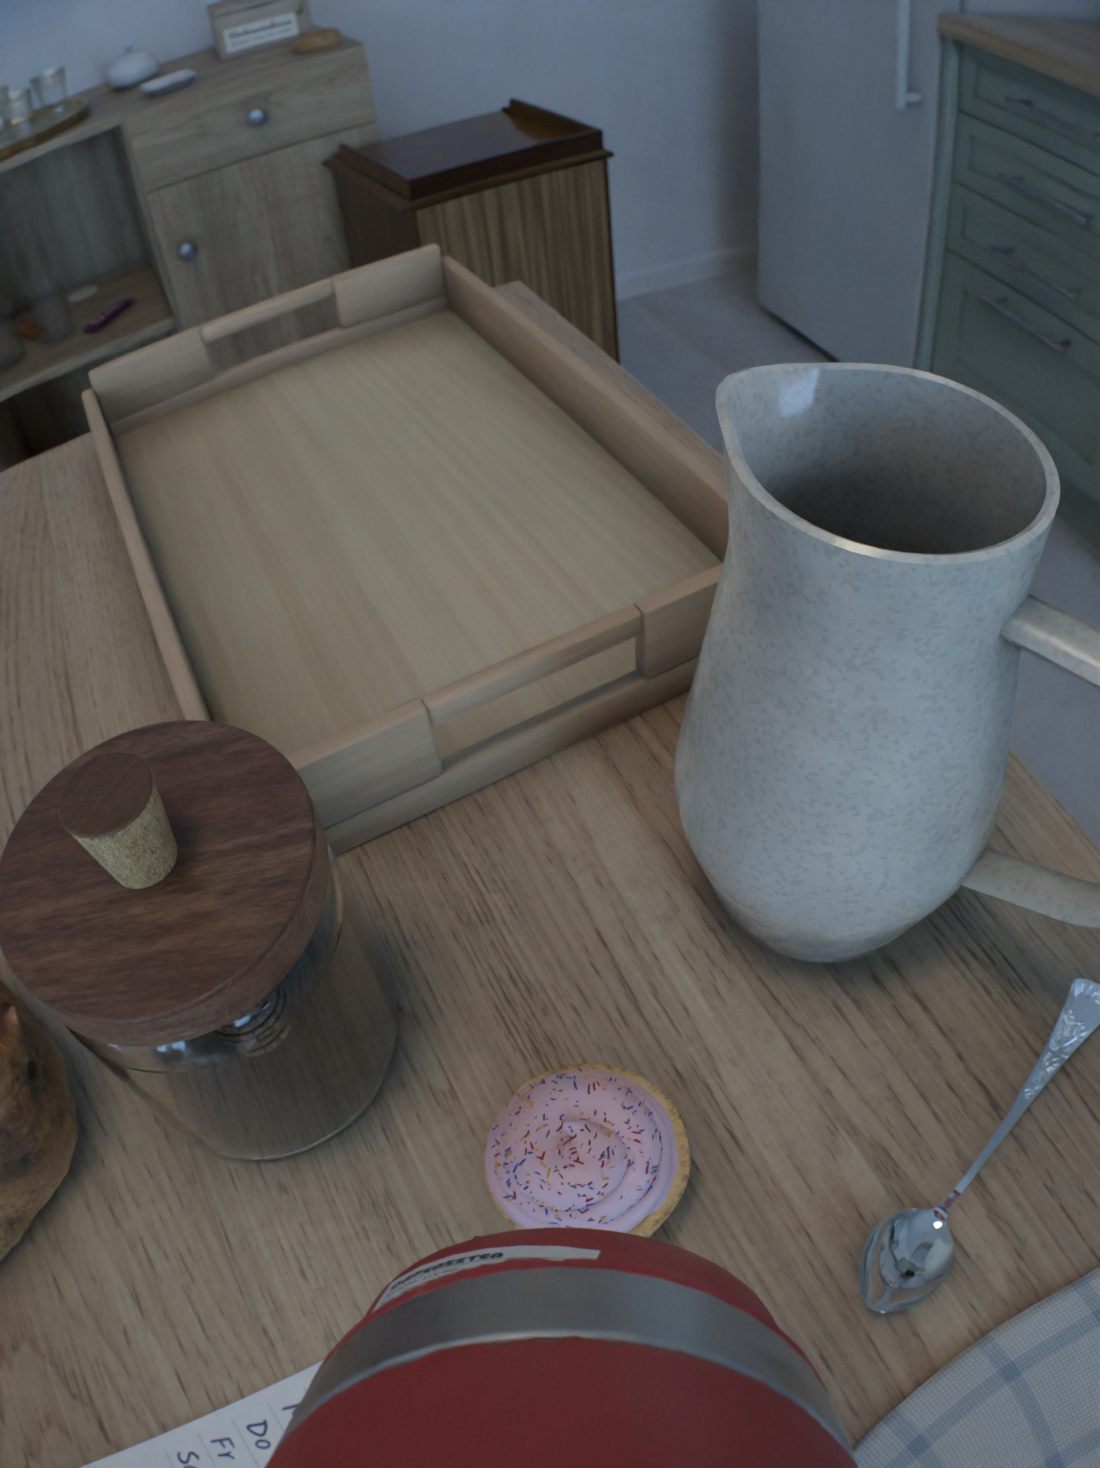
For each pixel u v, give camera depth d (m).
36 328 1.710
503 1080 0.352
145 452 0.609
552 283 1.522
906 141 1.638
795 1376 0.106
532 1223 0.282
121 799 0.253
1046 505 0.231
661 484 0.518
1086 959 0.356
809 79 1.780
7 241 1.713
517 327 0.594
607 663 0.460
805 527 0.230
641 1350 0.098
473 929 0.391
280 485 0.567
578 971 0.377
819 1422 0.097
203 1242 0.318
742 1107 0.338
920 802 0.279
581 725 0.435
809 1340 0.283
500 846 0.414
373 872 0.411
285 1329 0.298
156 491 0.579
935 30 1.414
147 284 1.792
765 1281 0.298
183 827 0.284
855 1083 0.338
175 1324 0.298
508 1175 0.283
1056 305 1.535
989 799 0.298
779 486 0.295
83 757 0.304
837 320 2.111
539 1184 0.274
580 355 0.643
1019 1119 0.321
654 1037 0.357
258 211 1.581
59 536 0.577
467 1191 0.327
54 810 0.292
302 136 1.518
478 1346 0.099
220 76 1.424
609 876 0.401
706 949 0.378
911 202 1.716
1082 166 1.323
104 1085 0.358
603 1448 0.076
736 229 2.499
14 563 0.566
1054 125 1.335
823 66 1.722
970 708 0.261
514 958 0.382
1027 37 1.277
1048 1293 0.280
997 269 1.625
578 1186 0.273
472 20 1.834
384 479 0.560
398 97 1.903
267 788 0.290
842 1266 0.298
